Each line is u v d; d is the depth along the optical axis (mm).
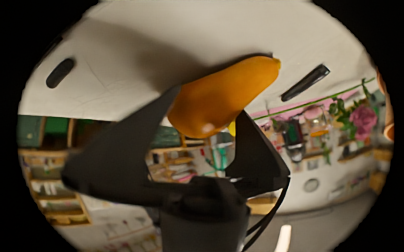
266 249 626
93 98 83
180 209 53
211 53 68
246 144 98
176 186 53
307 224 790
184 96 83
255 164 86
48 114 52
